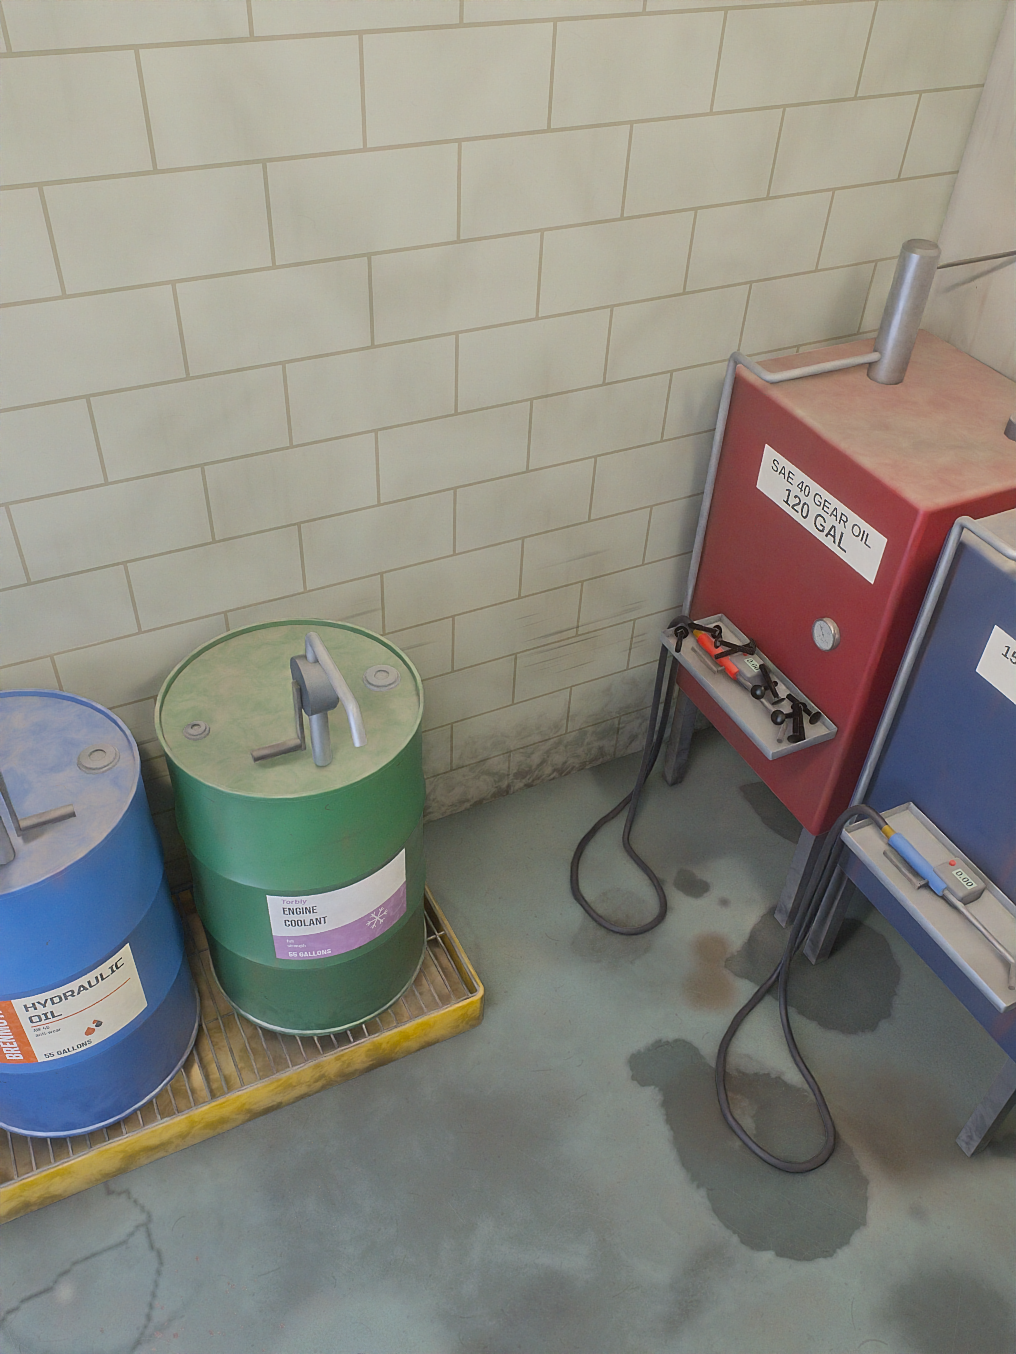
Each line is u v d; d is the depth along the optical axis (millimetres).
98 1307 2463
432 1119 2815
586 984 3126
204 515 2502
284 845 2336
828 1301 2536
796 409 2602
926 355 2842
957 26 2596
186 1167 2700
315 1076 2796
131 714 2754
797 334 2966
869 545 2484
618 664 3483
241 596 2683
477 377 2600
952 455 2470
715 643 2922
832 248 2838
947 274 2988
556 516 2981
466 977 3032
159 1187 2662
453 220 2335
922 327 3113
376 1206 2650
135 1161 2668
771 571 2836
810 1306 2526
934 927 2320
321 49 2020
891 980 3178
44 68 1849
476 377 2599
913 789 2573
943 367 2795
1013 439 2529
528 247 2452
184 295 2181
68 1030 2352
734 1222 2658
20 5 1783
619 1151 2774
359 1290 2511
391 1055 2900
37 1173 2535
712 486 2900
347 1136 2773
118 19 1853
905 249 2525
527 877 3396
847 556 2560
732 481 2882
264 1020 2813
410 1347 2430
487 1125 2810
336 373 2432
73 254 2045
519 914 3294
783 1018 3021
